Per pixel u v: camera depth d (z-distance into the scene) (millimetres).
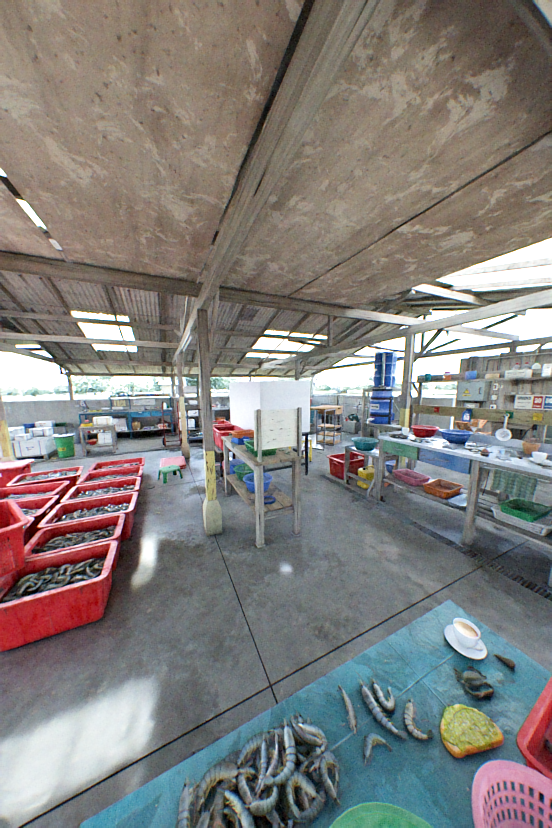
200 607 1618
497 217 1221
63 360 6061
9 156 903
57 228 1342
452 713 706
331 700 752
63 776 915
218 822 529
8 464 3730
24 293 3881
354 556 2089
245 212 967
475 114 749
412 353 3273
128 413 7099
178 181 1013
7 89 692
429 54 611
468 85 675
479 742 648
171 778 605
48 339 3982
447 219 1239
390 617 1534
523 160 902
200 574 1907
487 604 1614
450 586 1763
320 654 1324
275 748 640
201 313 2119
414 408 3215
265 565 1996
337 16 461
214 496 2398
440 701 747
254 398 3682
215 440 4083
